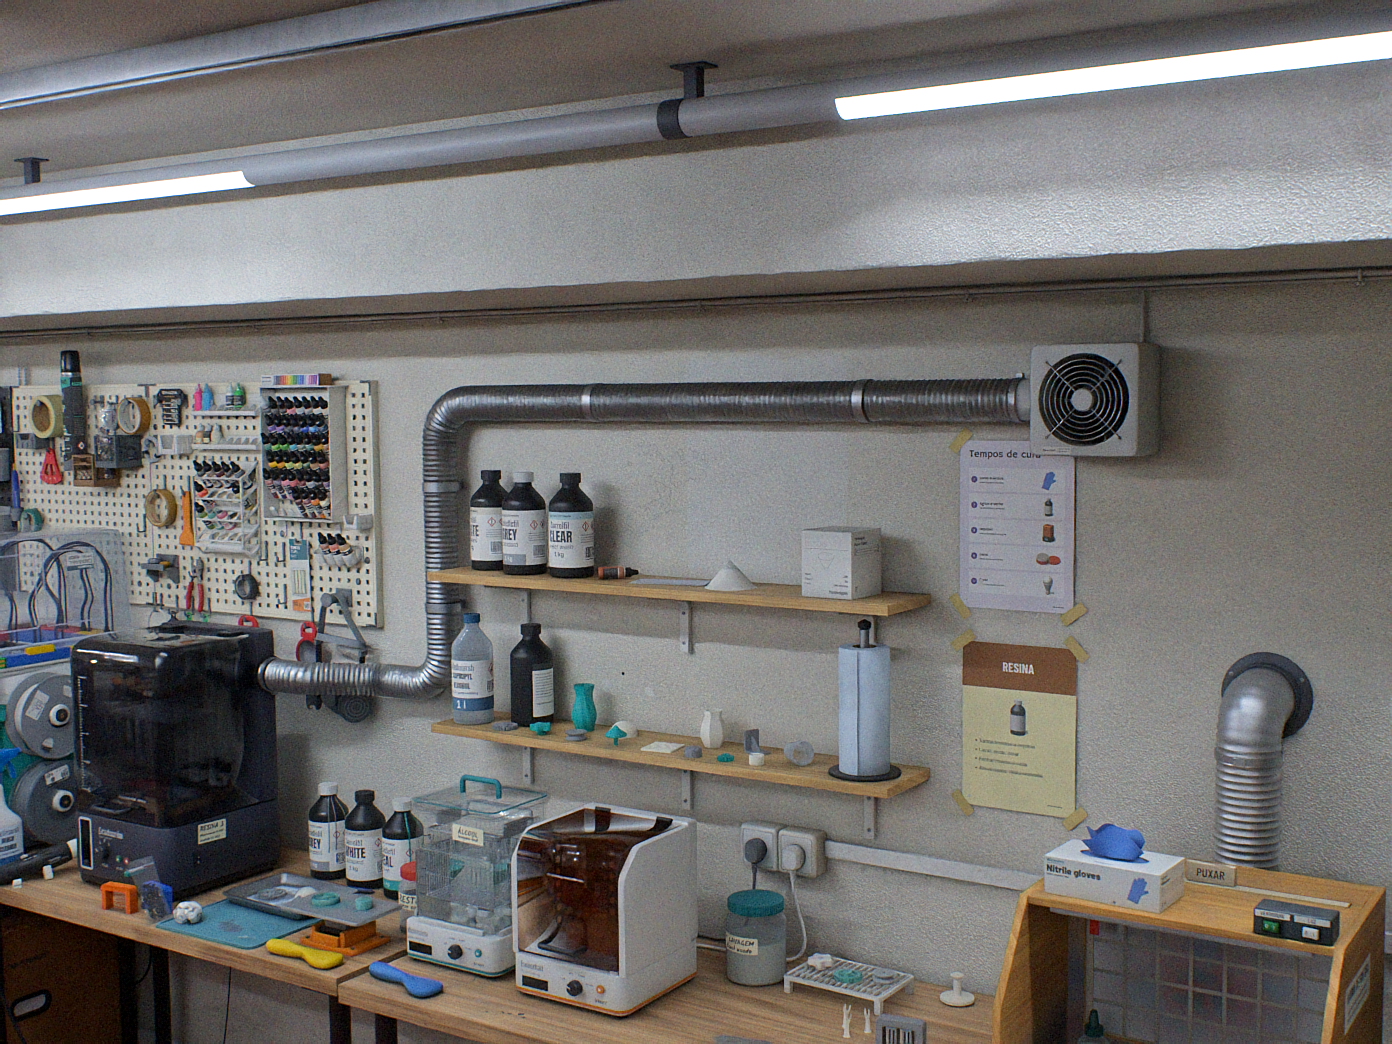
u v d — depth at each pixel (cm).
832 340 295.0
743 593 290.7
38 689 372.0
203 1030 408.0
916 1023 257.6
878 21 207.6
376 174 288.7
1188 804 265.0
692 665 317.3
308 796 380.5
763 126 228.2
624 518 323.8
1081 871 225.2
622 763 328.6
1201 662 262.1
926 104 213.5
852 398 282.4
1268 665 254.4
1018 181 222.7
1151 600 265.9
